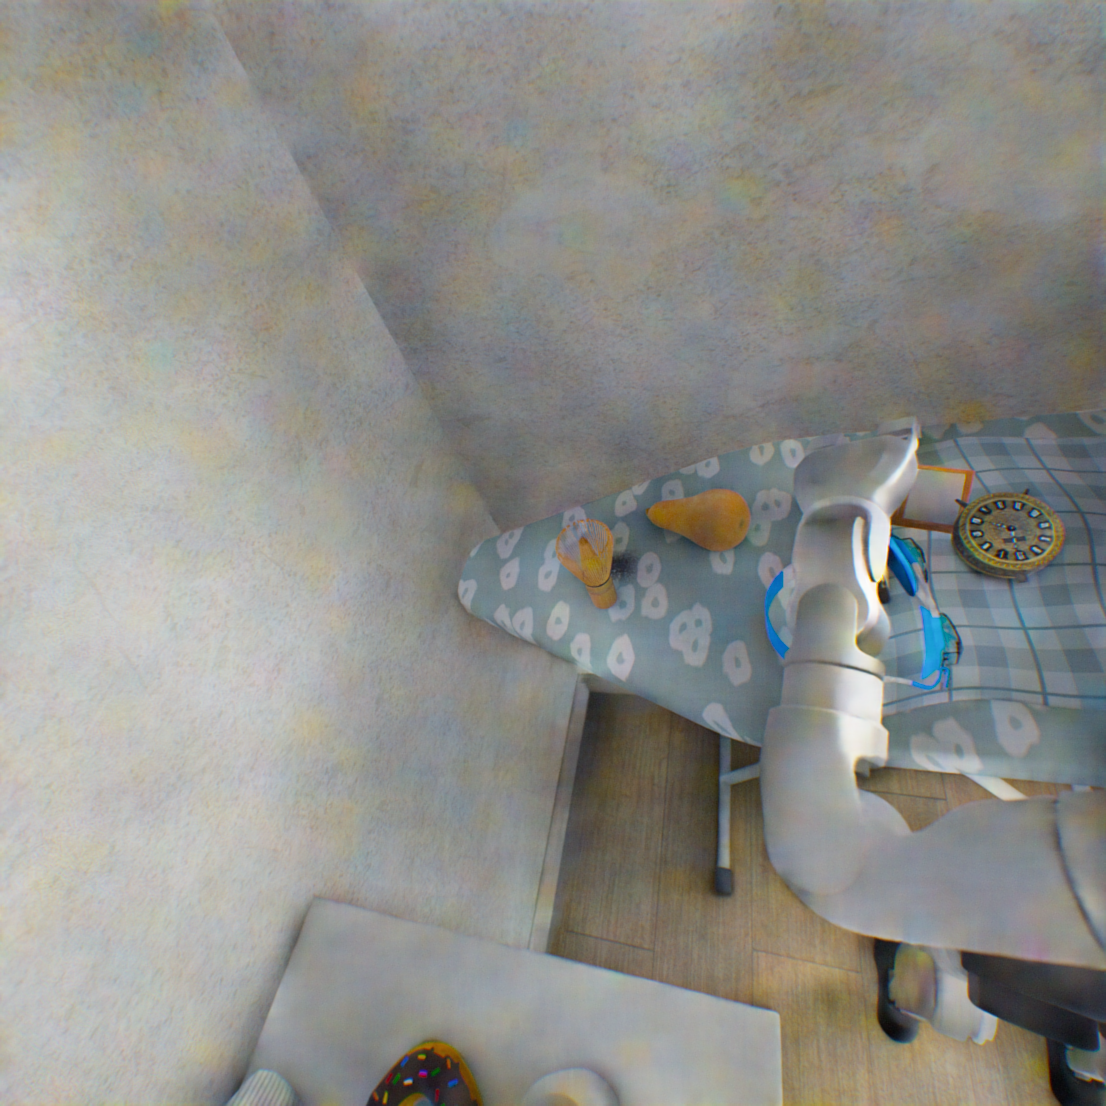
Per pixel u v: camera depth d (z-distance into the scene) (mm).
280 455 563
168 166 460
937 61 432
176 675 458
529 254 616
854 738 322
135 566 429
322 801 607
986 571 491
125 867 418
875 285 569
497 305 673
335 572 633
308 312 602
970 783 1136
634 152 520
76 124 398
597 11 449
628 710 1459
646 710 1444
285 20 495
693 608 572
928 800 1141
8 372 359
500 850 1016
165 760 448
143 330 439
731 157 508
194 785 471
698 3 433
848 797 306
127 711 422
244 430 524
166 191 458
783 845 320
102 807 405
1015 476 550
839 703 334
